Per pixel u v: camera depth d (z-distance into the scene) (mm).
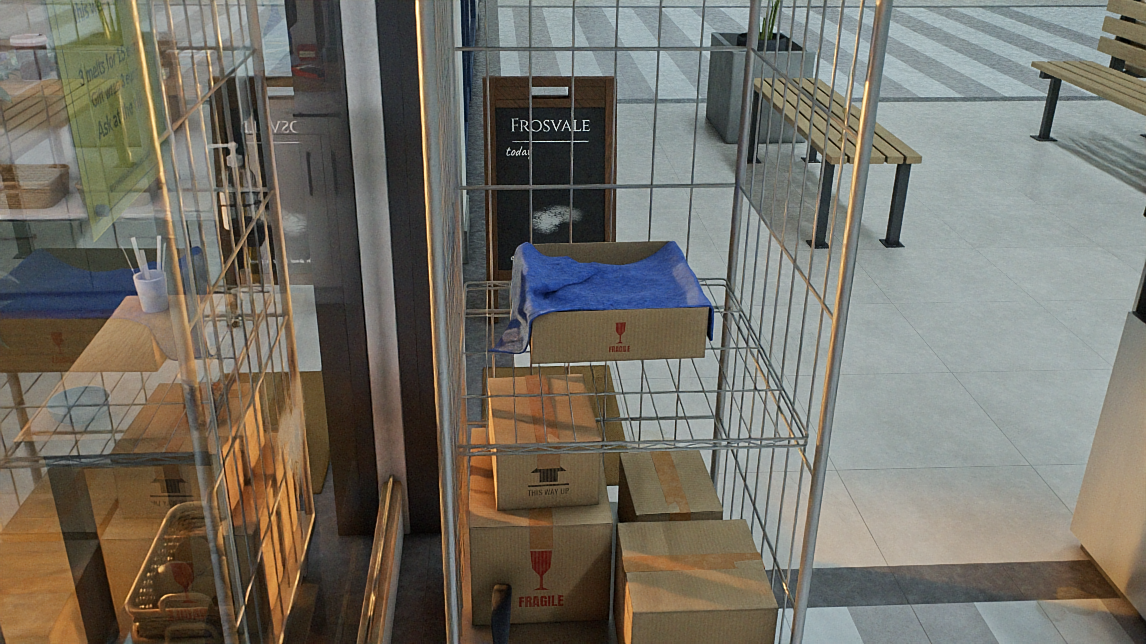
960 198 5487
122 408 1714
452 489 1745
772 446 1776
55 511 2899
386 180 2397
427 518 2807
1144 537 2459
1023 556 2770
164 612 1910
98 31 820
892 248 4814
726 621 1978
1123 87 5847
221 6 4060
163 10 4052
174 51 4035
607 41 9460
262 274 4324
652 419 2572
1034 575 2700
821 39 1732
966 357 3819
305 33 4124
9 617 2513
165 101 4168
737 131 6372
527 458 2154
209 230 2292
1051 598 2620
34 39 3630
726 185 2323
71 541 1730
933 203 5408
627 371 3687
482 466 2357
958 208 5340
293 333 2002
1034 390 3598
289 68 3924
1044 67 6364
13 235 3884
